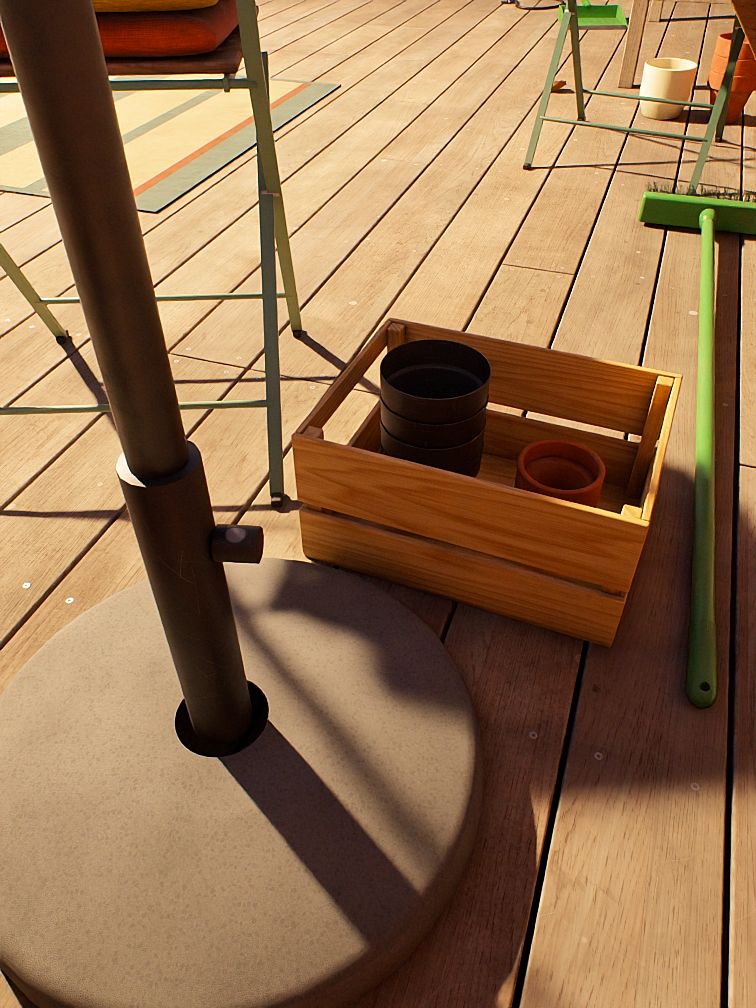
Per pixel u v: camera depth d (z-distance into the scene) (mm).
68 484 1020
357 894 578
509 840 666
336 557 893
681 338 1291
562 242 1576
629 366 892
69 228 366
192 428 1113
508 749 731
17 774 649
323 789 626
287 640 735
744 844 663
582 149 2001
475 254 1537
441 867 600
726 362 1235
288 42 2930
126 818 608
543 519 737
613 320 1337
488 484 739
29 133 2108
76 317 1355
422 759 658
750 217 1559
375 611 783
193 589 525
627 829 673
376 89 2436
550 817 709
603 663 803
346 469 797
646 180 1835
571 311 1362
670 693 776
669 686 782
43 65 318
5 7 307
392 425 841
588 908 625
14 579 895
